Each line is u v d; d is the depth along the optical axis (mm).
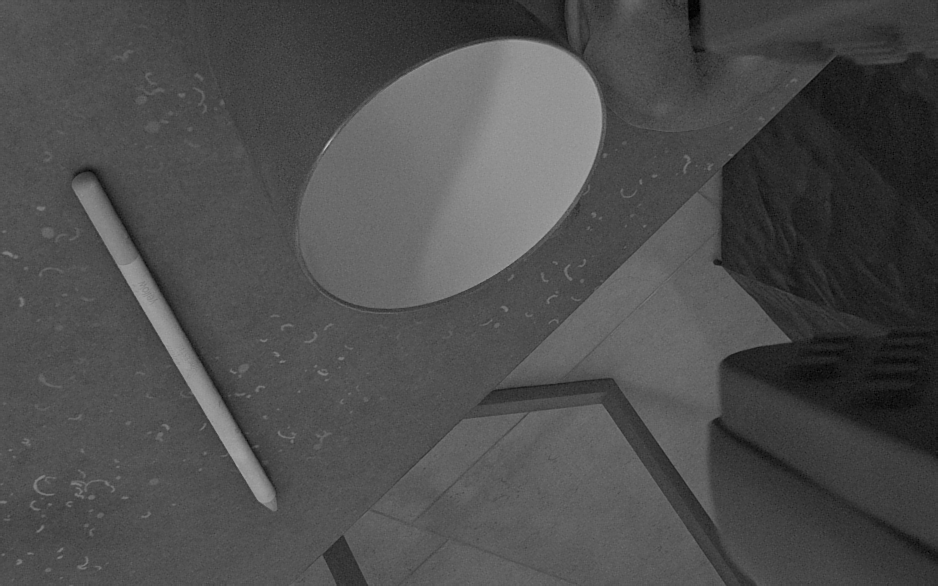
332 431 600
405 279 411
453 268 416
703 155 585
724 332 2056
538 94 410
